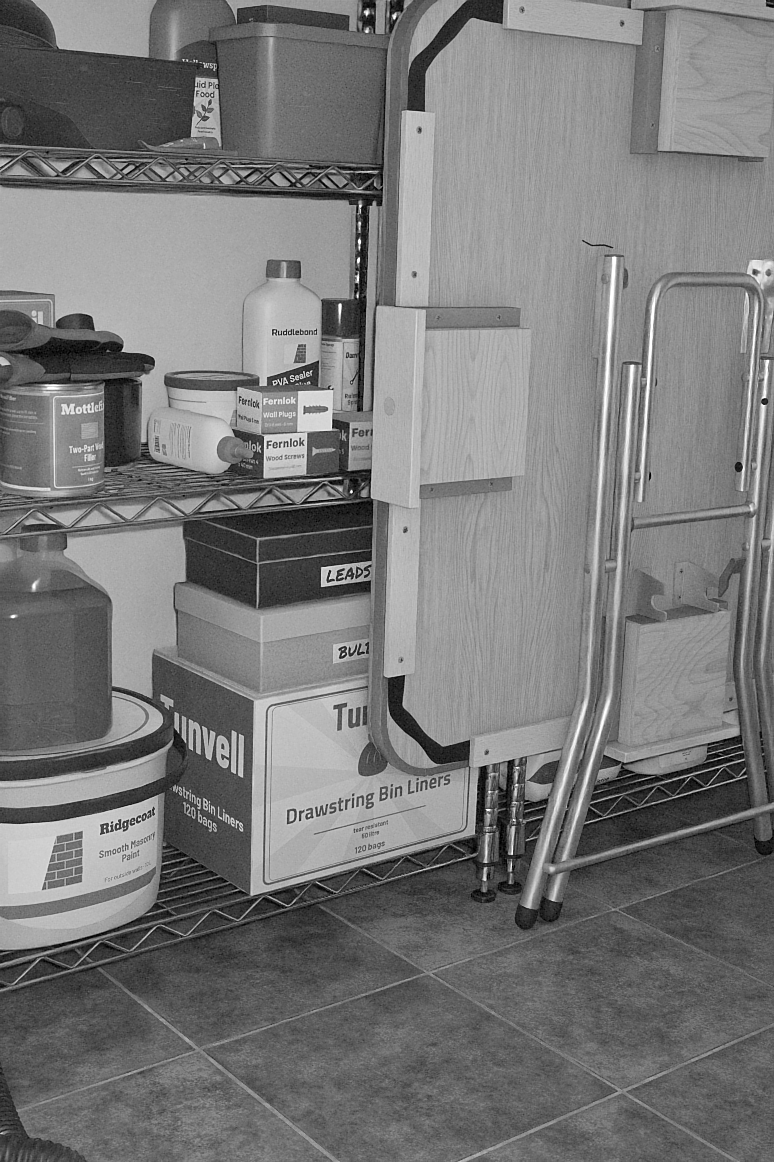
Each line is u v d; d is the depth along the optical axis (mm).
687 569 2178
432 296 1835
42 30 1637
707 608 2156
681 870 2271
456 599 1948
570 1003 1877
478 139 1828
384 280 1811
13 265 1964
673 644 2118
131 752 1745
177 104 1746
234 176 2130
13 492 1668
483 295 1878
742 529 2233
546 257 1923
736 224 2105
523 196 1884
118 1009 1824
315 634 1887
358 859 1994
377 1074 1708
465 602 1957
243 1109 1632
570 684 2093
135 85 1710
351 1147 1573
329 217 2238
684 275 1992
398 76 1750
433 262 1826
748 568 2178
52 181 1565
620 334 2021
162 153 1631
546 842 2049
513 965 1967
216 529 1900
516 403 1873
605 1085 1702
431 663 1944
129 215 2047
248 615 1848
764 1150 1592
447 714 1976
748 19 1971
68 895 1742
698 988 1924
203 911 1862
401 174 1768
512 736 2032
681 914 2127
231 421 1983
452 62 1786
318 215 2226
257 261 2180
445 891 2174
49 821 1680
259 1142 1575
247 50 1763
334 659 1913
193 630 1954
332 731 1926
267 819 1891
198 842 1986
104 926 1786
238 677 1886
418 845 2053
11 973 1899
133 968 1924
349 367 2147
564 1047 1777
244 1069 1708
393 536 1855
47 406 1638
